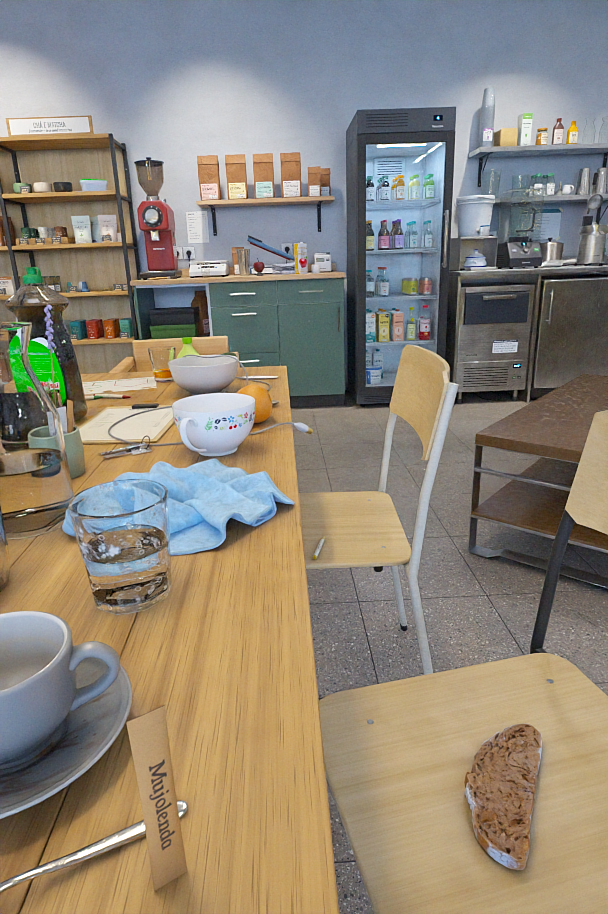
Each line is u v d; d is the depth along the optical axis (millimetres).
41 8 3740
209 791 304
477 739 688
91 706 351
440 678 790
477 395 4261
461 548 2063
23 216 4098
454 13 3826
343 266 4318
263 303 3824
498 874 538
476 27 3856
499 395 4233
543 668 801
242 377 1362
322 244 4263
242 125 3995
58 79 3870
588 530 1810
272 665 397
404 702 750
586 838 568
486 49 3898
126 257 3907
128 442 899
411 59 3902
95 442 909
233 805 295
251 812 291
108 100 3920
